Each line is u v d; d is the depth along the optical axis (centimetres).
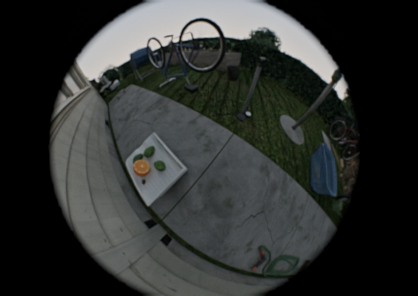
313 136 79.1
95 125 55.7
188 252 36.9
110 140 78.9
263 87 129.6
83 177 17.8
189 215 53.3
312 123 93.3
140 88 149.2
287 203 49.4
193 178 65.5
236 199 57.2
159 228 44.4
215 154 73.4
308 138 78.3
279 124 88.0
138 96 130.1
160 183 42.4
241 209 53.5
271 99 112.5
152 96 121.3
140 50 108.4
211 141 78.7
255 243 38.3
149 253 20.0
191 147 76.8
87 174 22.4
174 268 18.2
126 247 13.8
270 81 155.0
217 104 101.7
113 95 178.2
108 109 132.2
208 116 92.7
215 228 48.3
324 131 85.0
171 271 15.4
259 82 142.1
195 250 39.8
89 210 11.4
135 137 84.9
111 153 65.3
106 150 58.4
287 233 35.3
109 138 78.9
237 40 128.4
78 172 15.4
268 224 44.5
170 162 47.4
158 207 55.1
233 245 40.3
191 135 82.2
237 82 130.8
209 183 63.5
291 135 79.6
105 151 55.9
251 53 142.4
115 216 24.0
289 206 47.7
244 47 135.9
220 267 29.8
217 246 41.0
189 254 35.1
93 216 11.5
